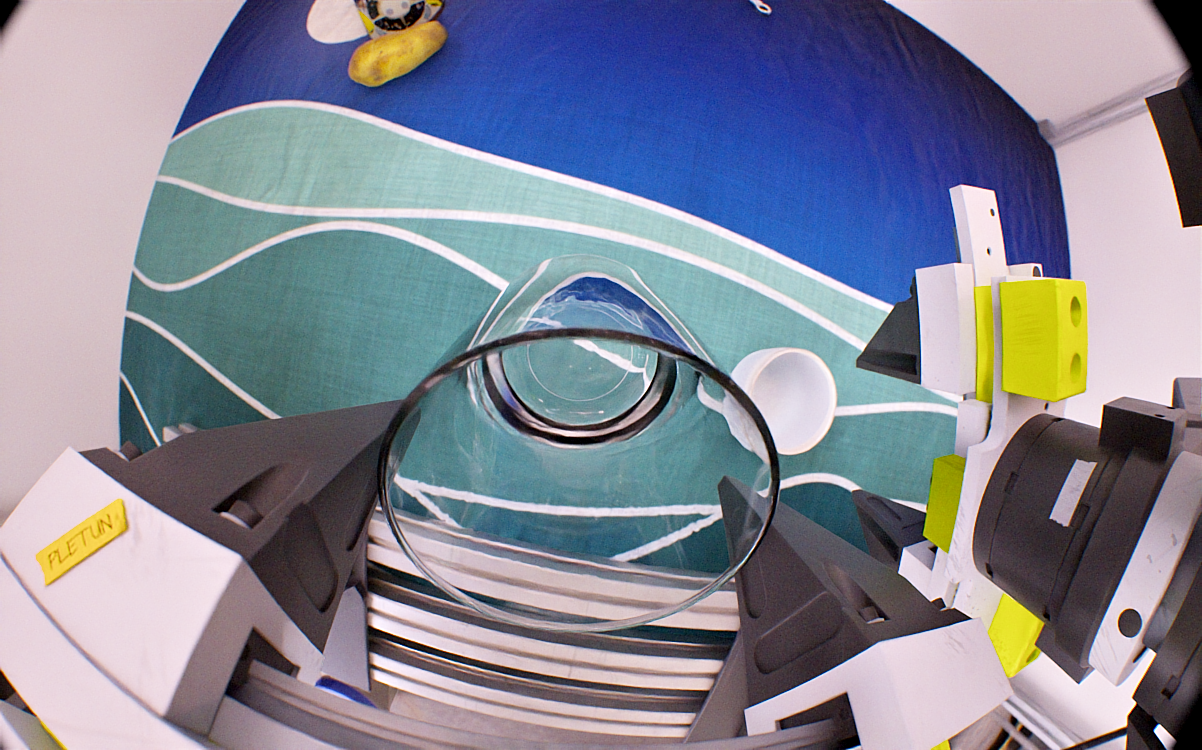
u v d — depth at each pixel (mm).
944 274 89
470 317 310
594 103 298
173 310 304
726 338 313
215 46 273
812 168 303
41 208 122
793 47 292
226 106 286
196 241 299
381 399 314
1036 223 305
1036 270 70
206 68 278
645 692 324
